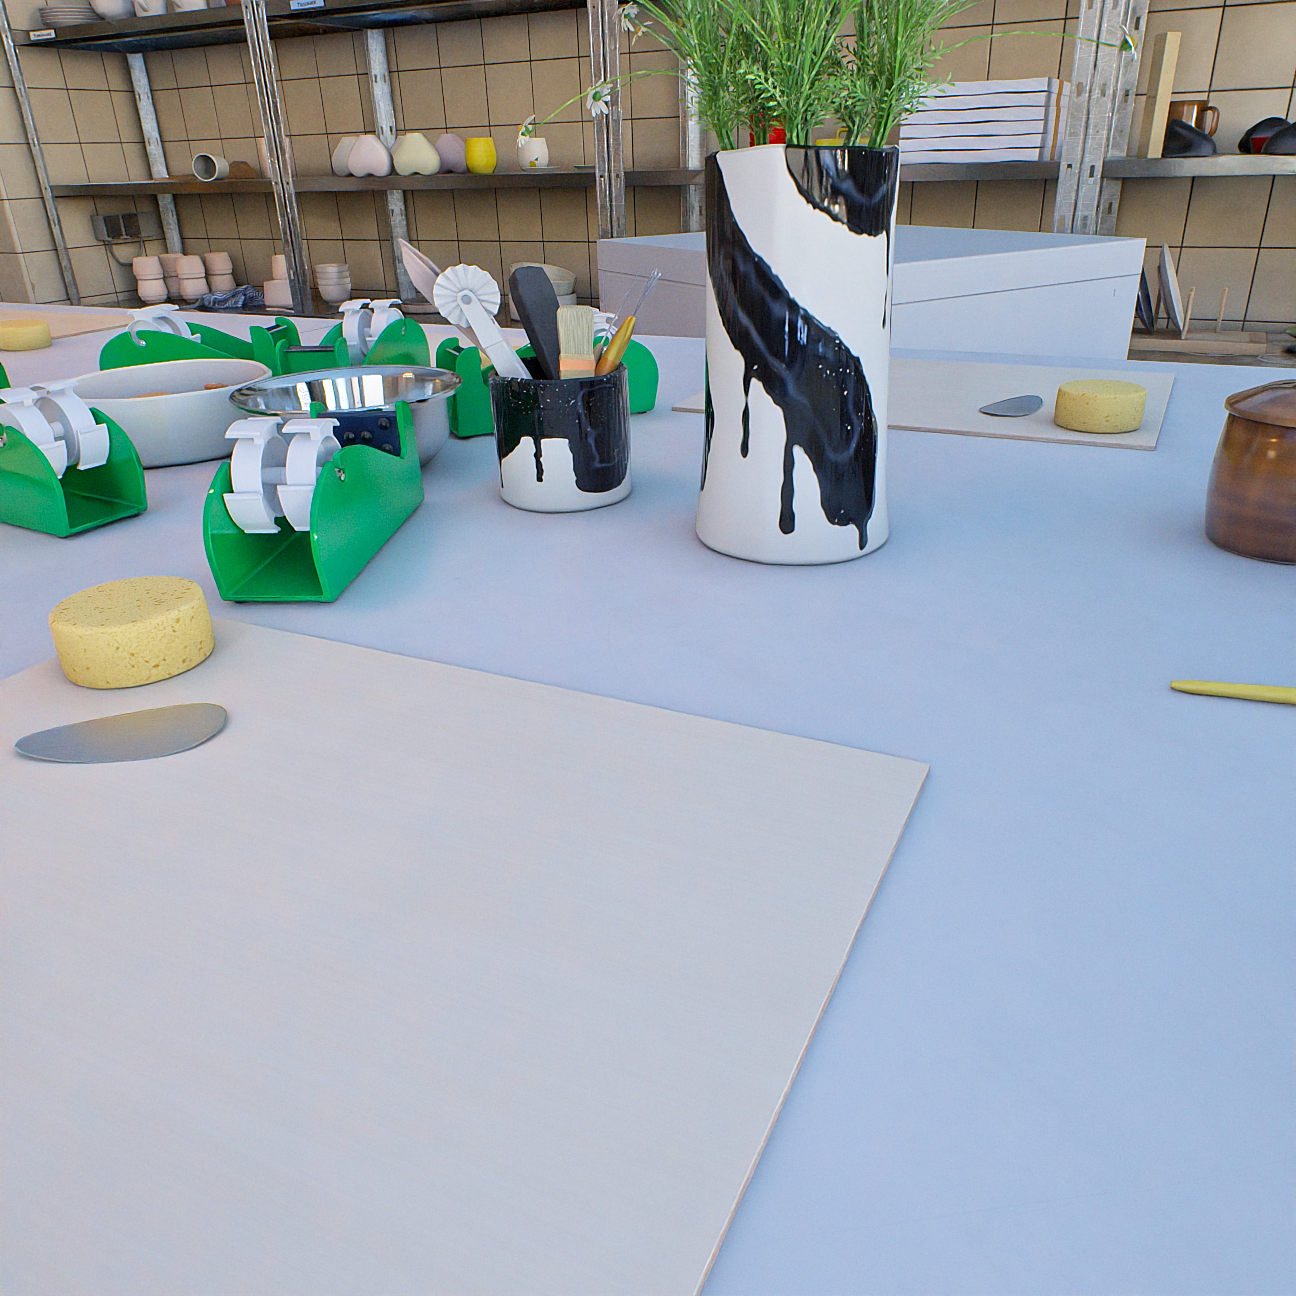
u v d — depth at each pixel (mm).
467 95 2939
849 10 465
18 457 652
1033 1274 216
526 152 2693
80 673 460
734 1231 227
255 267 3545
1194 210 2266
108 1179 238
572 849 346
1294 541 554
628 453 698
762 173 509
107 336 1467
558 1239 222
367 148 2679
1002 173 2004
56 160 3271
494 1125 248
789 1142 246
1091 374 1012
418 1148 243
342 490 562
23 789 390
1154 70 1857
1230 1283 213
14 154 3156
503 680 459
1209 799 368
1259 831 350
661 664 478
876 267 535
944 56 2367
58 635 457
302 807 373
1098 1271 216
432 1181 235
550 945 304
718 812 363
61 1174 240
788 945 301
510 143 2937
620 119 2300
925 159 2068
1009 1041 272
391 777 390
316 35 3059
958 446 803
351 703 444
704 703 443
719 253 543
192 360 939
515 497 688
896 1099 257
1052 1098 255
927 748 405
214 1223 228
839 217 513
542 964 297
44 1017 284
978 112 1993
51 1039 277
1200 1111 251
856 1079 262
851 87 511
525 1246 221
